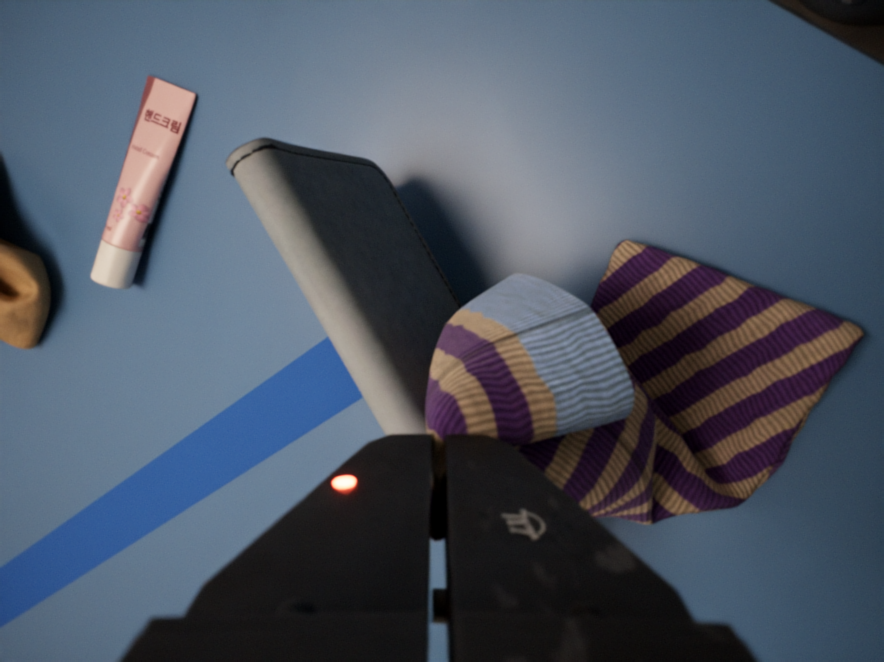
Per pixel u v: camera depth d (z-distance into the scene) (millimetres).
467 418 146
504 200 278
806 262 236
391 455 134
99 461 400
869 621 242
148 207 344
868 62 222
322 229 203
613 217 260
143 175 340
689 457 238
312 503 114
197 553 377
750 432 244
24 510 435
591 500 181
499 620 74
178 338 362
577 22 257
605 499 187
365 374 198
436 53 282
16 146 394
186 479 373
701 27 240
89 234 380
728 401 246
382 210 256
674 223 252
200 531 374
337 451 329
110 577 409
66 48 368
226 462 359
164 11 337
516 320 172
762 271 242
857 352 233
